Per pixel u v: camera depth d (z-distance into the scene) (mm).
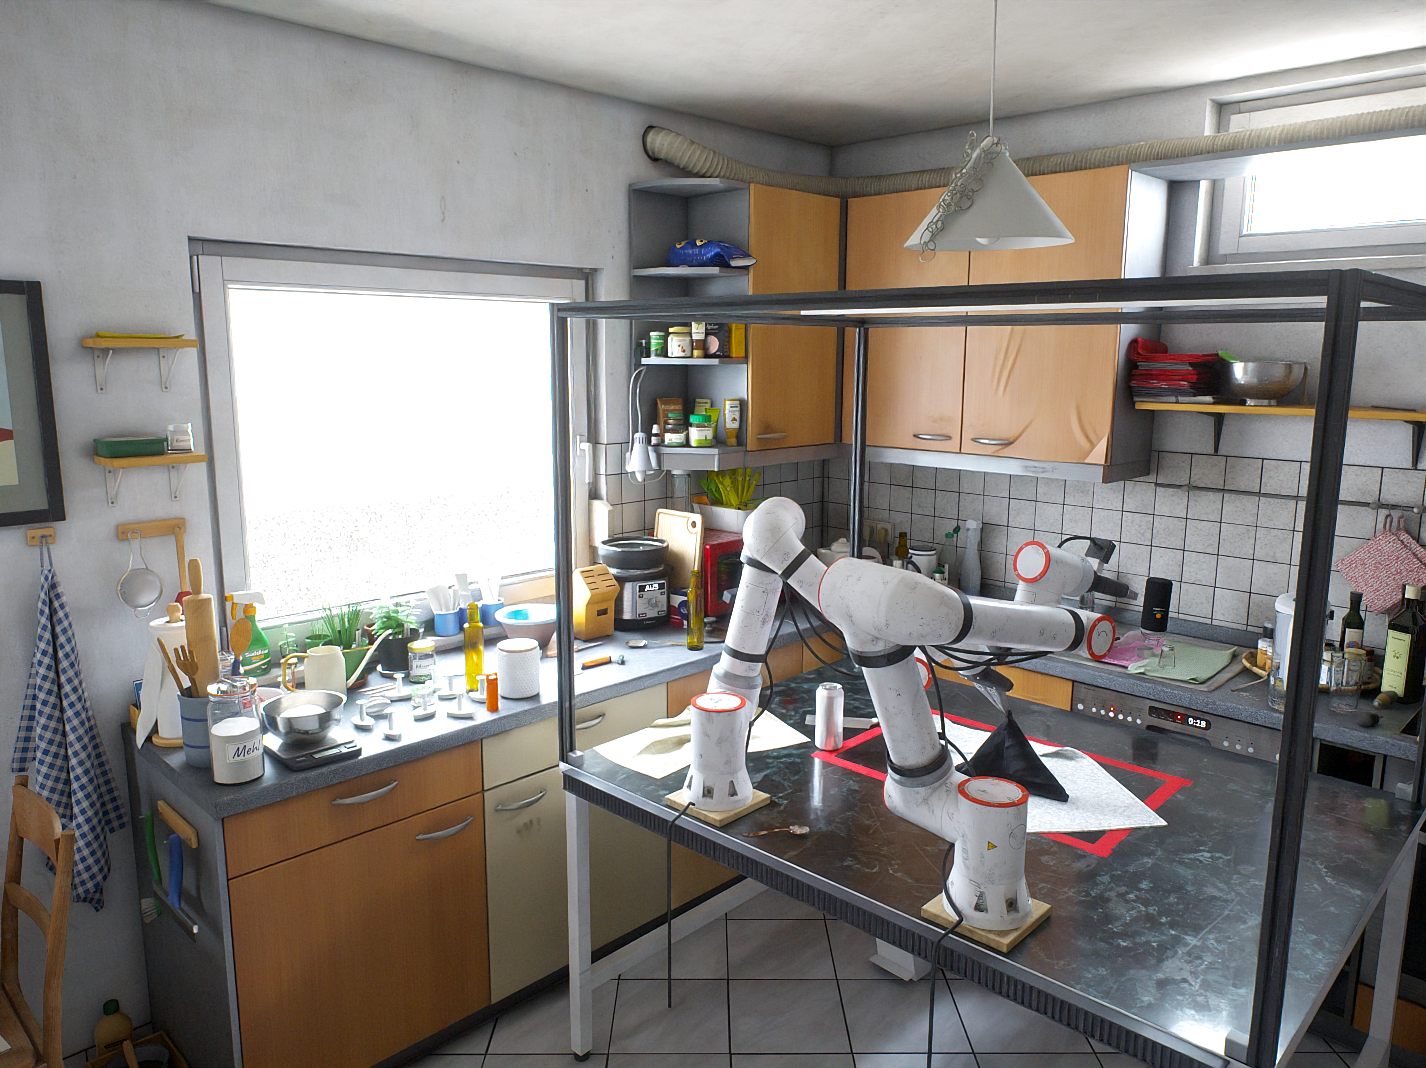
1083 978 1585
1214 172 2928
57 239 2211
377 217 2718
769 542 2040
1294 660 1291
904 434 3534
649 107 3330
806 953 2989
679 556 3377
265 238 2520
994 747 2275
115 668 2398
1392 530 2825
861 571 1642
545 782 2624
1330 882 1877
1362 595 2776
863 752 2472
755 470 3911
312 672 2518
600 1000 2767
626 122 3271
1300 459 2970
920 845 2008
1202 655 3004
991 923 1682
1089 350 3040
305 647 2796
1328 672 2686
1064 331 3087
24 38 2126
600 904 2817
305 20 2484
